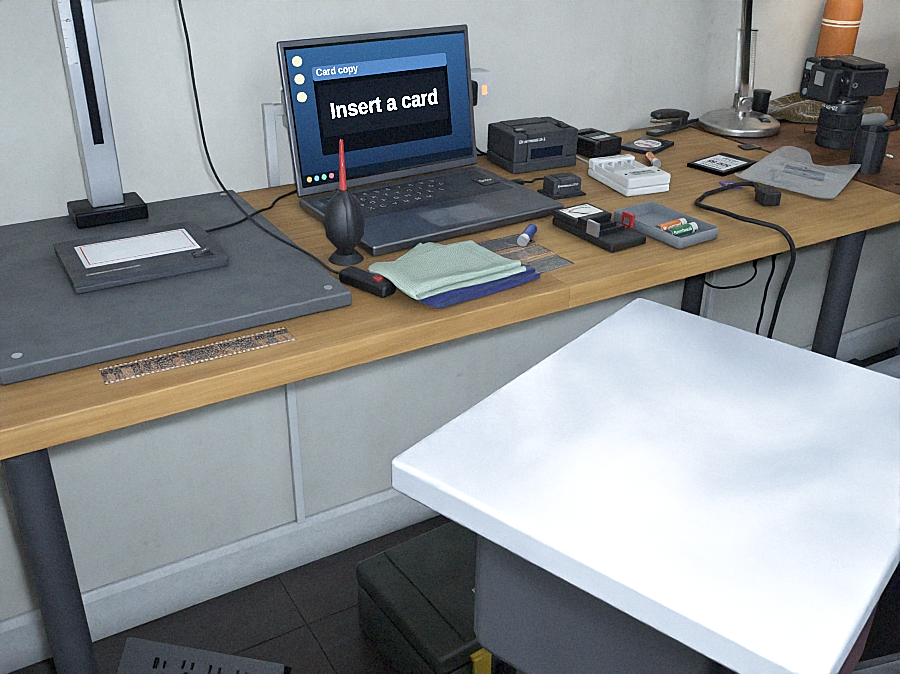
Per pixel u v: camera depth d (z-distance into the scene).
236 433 1.536
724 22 1.726
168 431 1.467
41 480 0.853
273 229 1.160
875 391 0.162
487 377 1.786
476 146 1.549
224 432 1.523
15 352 0.863
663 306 0.192
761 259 1.991
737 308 2.111
